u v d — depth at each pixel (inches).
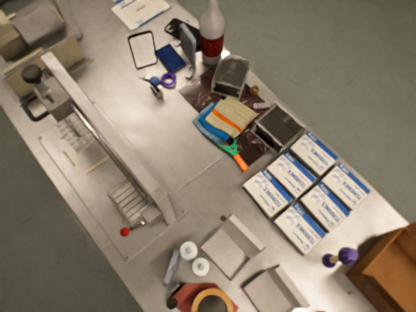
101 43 48.38
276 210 38.51
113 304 66.40
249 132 43.26
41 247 70.23
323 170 40.32
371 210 39.82
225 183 40.89
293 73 86.54
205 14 39.91
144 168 29.05
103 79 46.16
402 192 75.22
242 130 42.98
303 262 37.63
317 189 39.46
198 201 40.04
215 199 40.15
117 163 29.58
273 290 36.50
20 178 75.69
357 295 36.35
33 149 42.31
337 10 94.58
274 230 38.89
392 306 31.52
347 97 84.09
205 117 43.42
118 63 47.13
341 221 38.11
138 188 28.77
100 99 45.01
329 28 92.08
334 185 39.65
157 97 44.64
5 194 74.29
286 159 40.79
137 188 28.77
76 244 70.56
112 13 50.44
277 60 87.97
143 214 30.75
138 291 36.39
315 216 38.45
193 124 43.77
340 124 81.32
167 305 33.90
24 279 67.81
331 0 95.97
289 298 35.03
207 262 35.34
